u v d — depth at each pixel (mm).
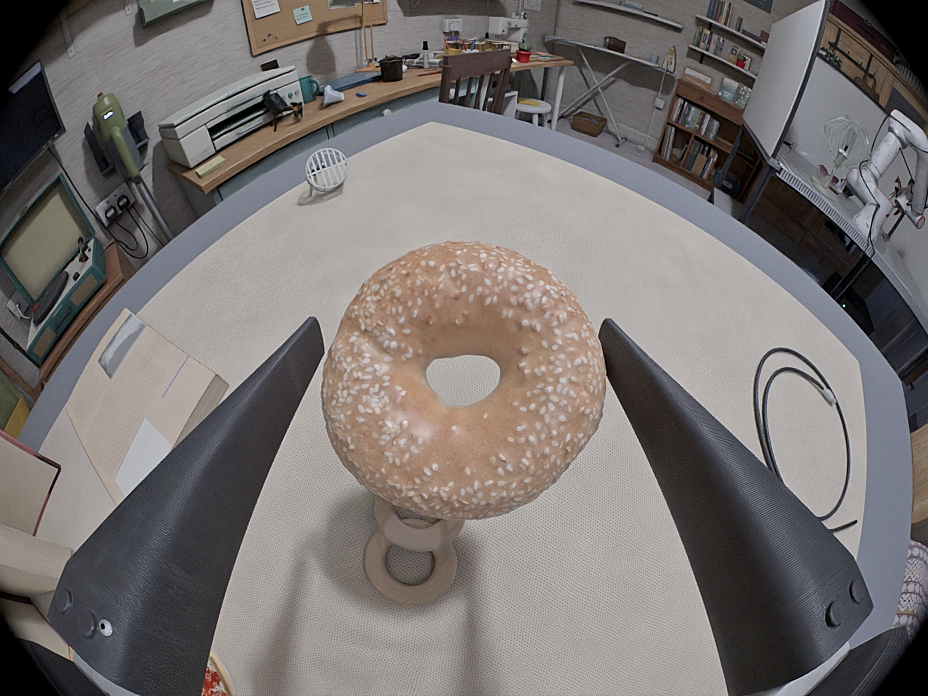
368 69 1054
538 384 83
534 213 324
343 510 172
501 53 759
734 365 229
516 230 306
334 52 980
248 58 715
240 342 233
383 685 115
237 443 52
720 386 218
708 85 1530
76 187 437
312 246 293
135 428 166
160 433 167
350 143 436
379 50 1138
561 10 1777
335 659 122
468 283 87
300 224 315
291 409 76
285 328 240
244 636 120
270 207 339
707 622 125
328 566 153
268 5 584
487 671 123
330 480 181
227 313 249
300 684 108
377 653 127
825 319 273
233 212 343
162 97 547
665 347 237
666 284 276
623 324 248
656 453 64
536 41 1936
